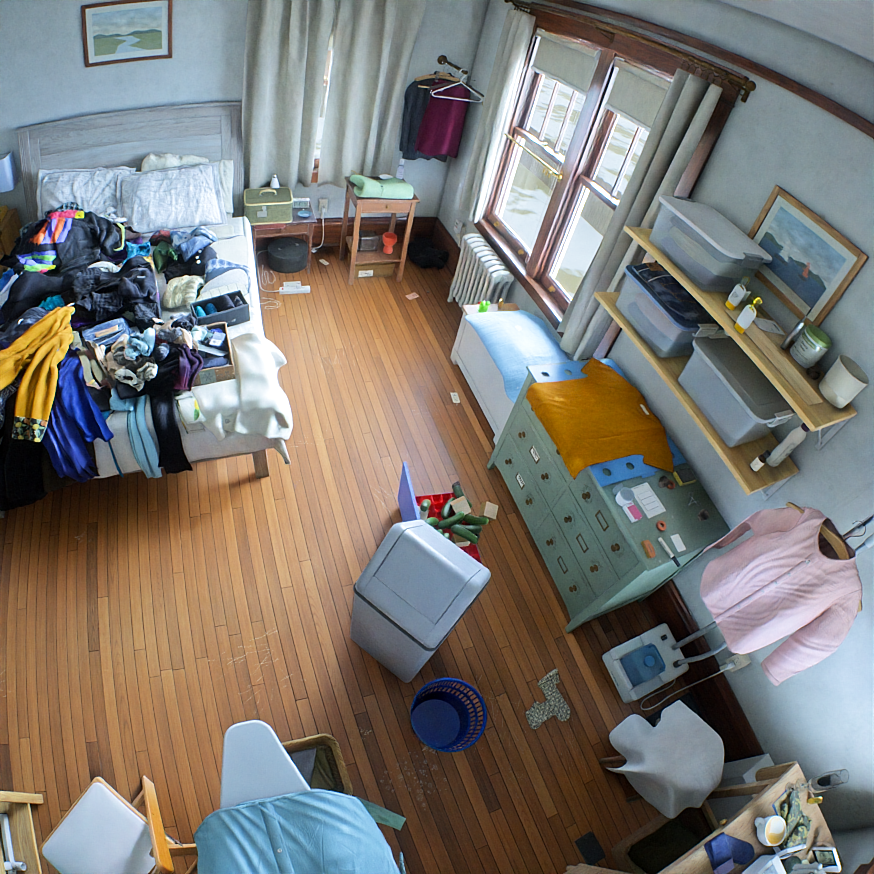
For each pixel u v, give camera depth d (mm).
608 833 1677
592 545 2056
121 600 1925
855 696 1352
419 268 4176
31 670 1578
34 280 2076
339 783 1661
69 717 1517
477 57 3190
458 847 1574
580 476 2080
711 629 1902
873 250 1195
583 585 2149
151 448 1952
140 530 2172
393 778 1728
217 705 1758
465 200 3465
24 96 2143
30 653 1622
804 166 1347
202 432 2062
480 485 2815
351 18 2626
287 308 3483
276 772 988
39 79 2117
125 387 1855
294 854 861
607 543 1957
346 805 985
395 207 3421
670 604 2324
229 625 2001
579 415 2159
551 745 1931
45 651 1655
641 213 1957
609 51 2020
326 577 2268
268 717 1783
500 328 2863
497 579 2450
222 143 2999
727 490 1959
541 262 3009
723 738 1975
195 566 2137
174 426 1939
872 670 1296
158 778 1487
